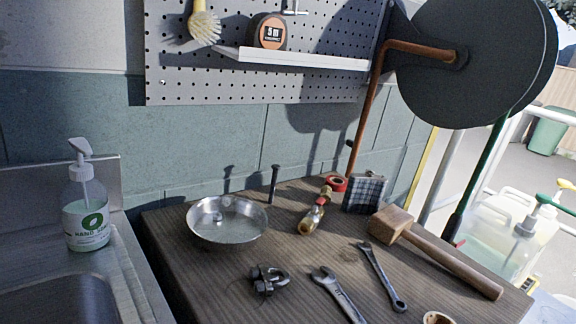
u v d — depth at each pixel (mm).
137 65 518
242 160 739
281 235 642
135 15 486
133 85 527
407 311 523
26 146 472
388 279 584
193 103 579
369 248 647
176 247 558
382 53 818
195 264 531
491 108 696
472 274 599
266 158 783
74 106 488
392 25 831
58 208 521
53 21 431
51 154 496
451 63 716
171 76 534
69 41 451
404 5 847
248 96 645
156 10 479
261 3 577
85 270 453
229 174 734
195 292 481
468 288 602
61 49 449
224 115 658
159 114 574
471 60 714
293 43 657
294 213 722
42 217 512
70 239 468
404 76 845
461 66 714
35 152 482
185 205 673
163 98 542
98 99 504
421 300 551
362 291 545
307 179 886
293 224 683
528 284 1542
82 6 443
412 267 627
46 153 492
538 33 616
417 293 565
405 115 1102
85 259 470
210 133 656
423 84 808
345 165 1006
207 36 514
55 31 437
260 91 658
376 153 1090
